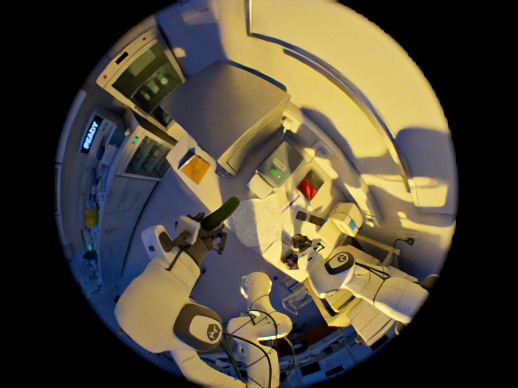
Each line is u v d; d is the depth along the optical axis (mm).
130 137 607
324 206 611
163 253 124
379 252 601
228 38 208
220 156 310
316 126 389
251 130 327
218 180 607
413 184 148
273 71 297
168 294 90
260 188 575
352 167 387
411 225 204
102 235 627
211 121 313
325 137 388
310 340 1081
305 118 390
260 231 599
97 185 545
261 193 574
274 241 594
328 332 1027
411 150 117
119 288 1316
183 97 315
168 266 121
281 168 482
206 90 317
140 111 560
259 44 203
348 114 248
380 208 380
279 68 270
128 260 1410
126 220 1084
